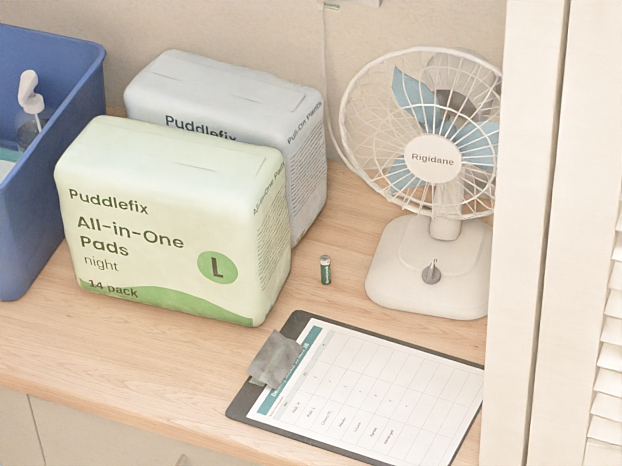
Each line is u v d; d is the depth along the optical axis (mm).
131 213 2141
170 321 2264
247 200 2088
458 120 2226
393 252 2315
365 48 2347
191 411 2148
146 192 2108
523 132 1561
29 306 2283
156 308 2281
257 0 2357
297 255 2359
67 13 2514
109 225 2171
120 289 2261
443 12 2251
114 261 2220
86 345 2231
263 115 2220
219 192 2092
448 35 2276
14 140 2520
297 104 2236
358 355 2216
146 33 2484
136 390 2173
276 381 2175
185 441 2153
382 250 2331
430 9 2255
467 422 2133
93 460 2307
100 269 2242
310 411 2145
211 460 2197
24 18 2556
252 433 2122
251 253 2138
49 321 2262
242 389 2172
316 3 2321
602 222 1612
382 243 2344
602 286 1675
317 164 2326
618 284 1669
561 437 1871
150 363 2208
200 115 2231
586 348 1749
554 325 1742
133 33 2494
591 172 1571
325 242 2378
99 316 2270
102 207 2147
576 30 1459
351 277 2327
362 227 2401
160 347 2229
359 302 2292
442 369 2199
